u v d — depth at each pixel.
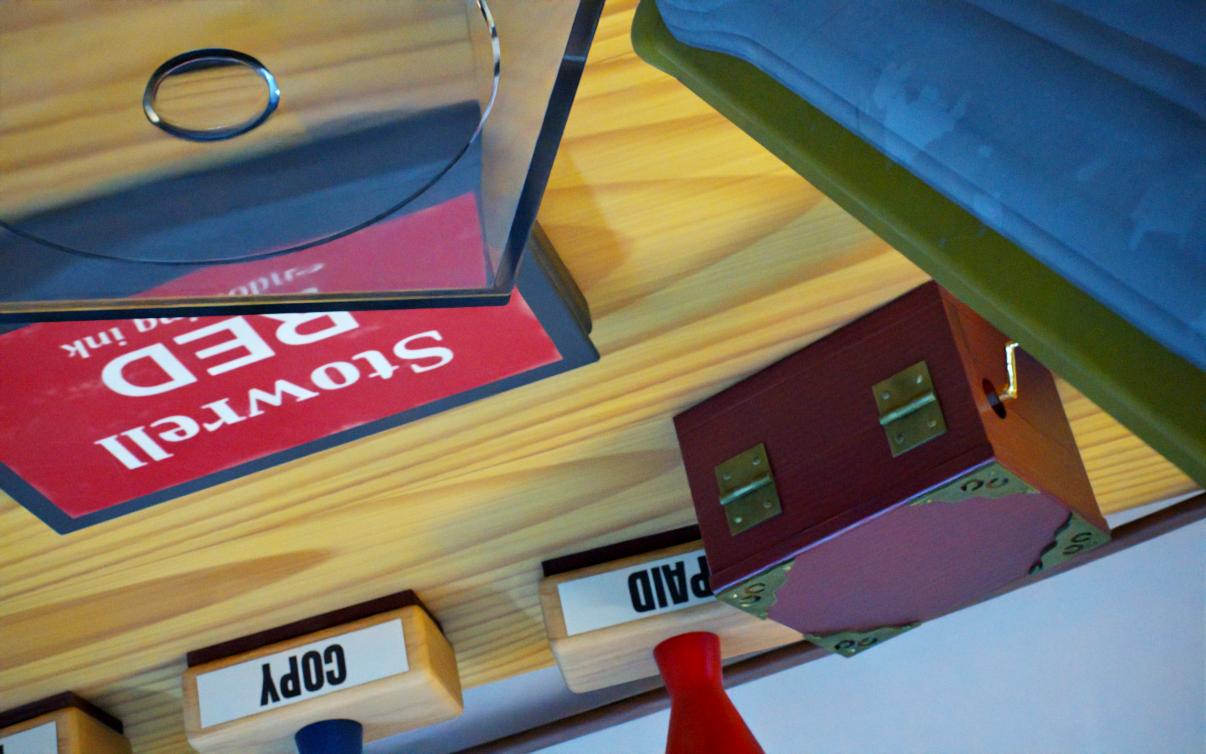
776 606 0.440
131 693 0.517
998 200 0.057
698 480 0.442
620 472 0.469
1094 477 0.516
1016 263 0.056
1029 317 0.055
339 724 0.492
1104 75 0.055
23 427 0.381
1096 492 0.523
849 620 0.454
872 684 0.550
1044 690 0.539
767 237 0.401
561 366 0.398
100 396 0.377
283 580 0.482
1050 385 0.458
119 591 0.472
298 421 0.397
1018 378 0.440
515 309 0.379
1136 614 0.543
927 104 0.061
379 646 0.489
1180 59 0.053
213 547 0.463
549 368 0.398
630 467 0.468
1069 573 0.553
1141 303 0.050
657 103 0.361
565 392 0.435
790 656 0.548
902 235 0.062
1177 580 0.545
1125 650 0.540
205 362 0.375
